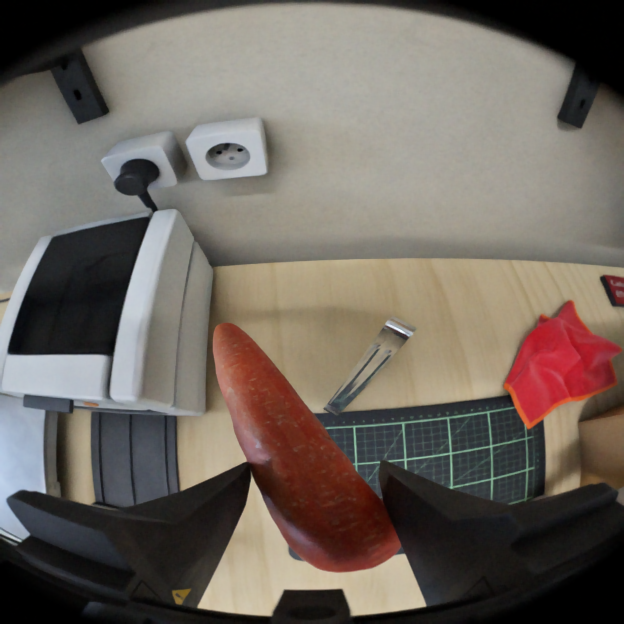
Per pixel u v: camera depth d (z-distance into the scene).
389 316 0.376
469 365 0.338
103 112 0.186
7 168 0.224
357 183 0.330
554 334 0.312
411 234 0.427
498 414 0.302
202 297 0.357
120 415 0.328
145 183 0.238
